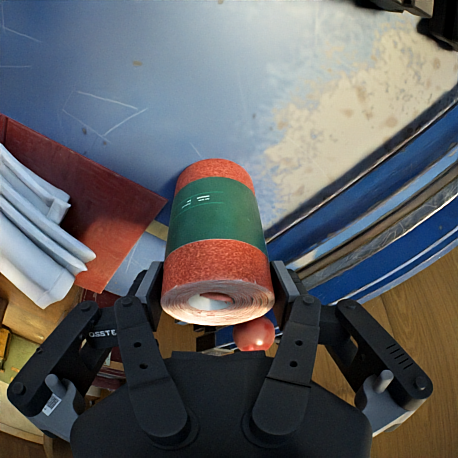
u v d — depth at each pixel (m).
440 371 0.278
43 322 2.844
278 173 0.170
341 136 0.146
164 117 0.132
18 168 0.105
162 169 0.162
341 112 0.132
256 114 0.134
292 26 0.091
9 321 3.216
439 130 0.108
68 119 0.121
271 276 0.130
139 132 0.138
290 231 0.192
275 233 0.223
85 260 0.158
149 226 0.205
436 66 0.091
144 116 0.130
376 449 0.279
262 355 0.069
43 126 0.119
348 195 0.160
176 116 0.132
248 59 0.107
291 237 0.189
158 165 0.159
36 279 0.129
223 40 0.098
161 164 0.158
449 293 0.339
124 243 0.219
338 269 0.232
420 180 0.119
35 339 4.191
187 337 0.972
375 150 0.153
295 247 0.181
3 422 2.298
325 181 0.177
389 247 0.186
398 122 0.133
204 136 0.145
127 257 0.239
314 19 0.086
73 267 0.160
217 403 0.051
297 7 0.082
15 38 0.064
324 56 0.104
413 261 0.182
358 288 0.195
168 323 1.134
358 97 0.122
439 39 0.072
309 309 0.088
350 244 0.246
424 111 0.122
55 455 1.429
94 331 0.081
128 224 0.199
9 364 3.497
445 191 0.159
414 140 0.125
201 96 0.124
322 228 0.168
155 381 0.050
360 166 0.166
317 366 0.513
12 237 0.116
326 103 0.128
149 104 0.124
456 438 0.151
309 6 0.080
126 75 0.107
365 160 0.161
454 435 0.160
